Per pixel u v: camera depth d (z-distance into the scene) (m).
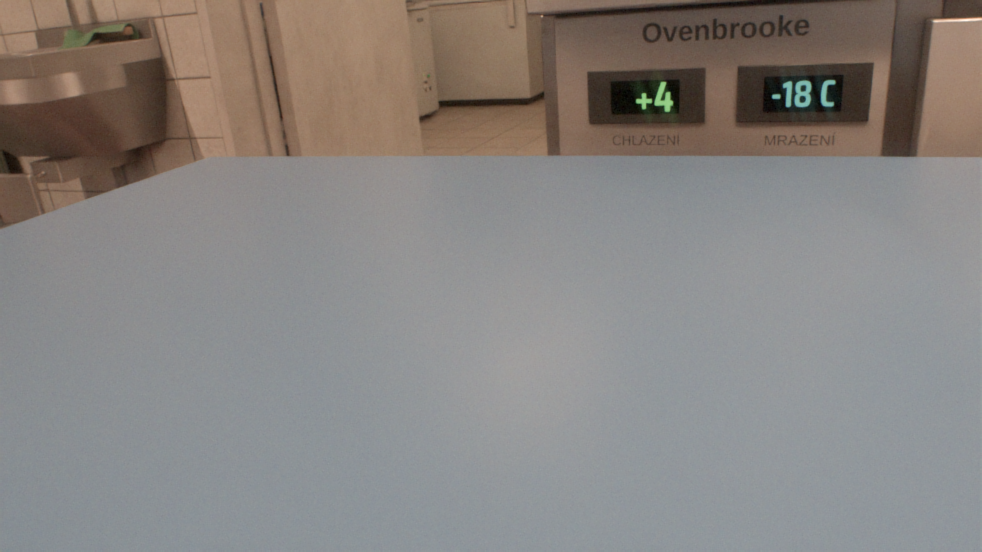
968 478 0.181
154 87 1.778
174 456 0.221
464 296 0.320
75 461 0.222
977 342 0.244
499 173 0.529
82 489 0.208
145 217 0.497
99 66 1.619
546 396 0.236
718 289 0.304
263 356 0.281
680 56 0.711
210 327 0.311
